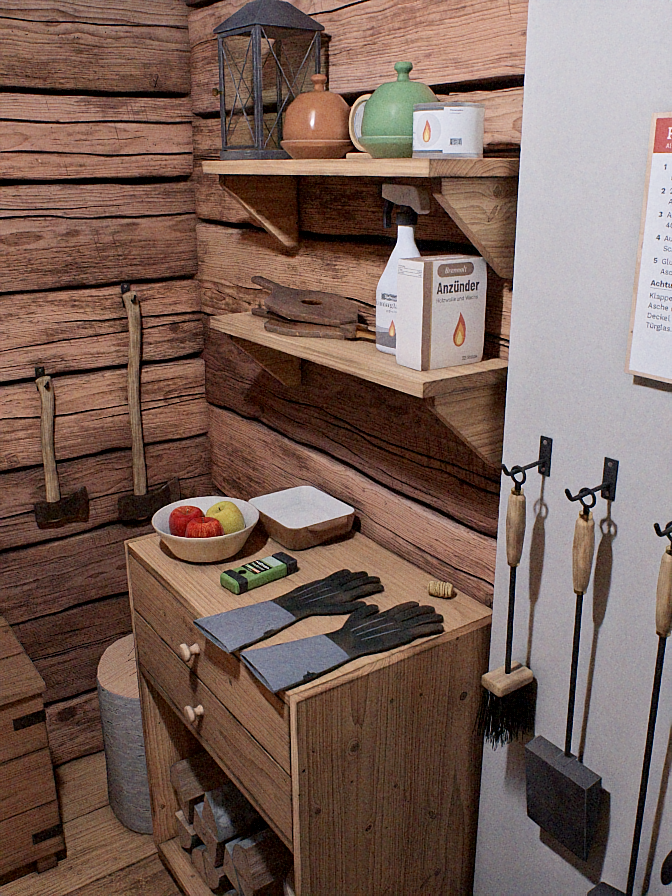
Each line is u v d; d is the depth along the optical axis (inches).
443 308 48.51
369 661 51.33
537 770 50.54
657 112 38.27
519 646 52.89
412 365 49.43
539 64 43.25
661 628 41.07
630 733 46.56
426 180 55.37
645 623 44.33
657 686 42.39
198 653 58.48
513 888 57.90
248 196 64.99
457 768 57.81
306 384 72.47
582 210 42.79
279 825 52.71
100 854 79.96
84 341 80.58
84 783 89.34
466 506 57.88
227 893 68.61
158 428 87.62
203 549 62.06
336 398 68.88
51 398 78.53
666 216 38.22
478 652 55.71
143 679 71.63
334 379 68.68
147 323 83.78
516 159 46.23
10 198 73.52
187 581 61.26
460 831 60.06
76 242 77.80
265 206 66.05
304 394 73.08
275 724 50.31
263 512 71.44
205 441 91.05
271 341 59.60
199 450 90.91
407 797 55.51
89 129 75.87
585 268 43.33
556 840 53.29
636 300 40.36
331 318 57.88
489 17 48.27
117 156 78.04
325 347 55.46
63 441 82.07
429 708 54.34
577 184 42.74
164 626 63.65
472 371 48.97
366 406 65.65
